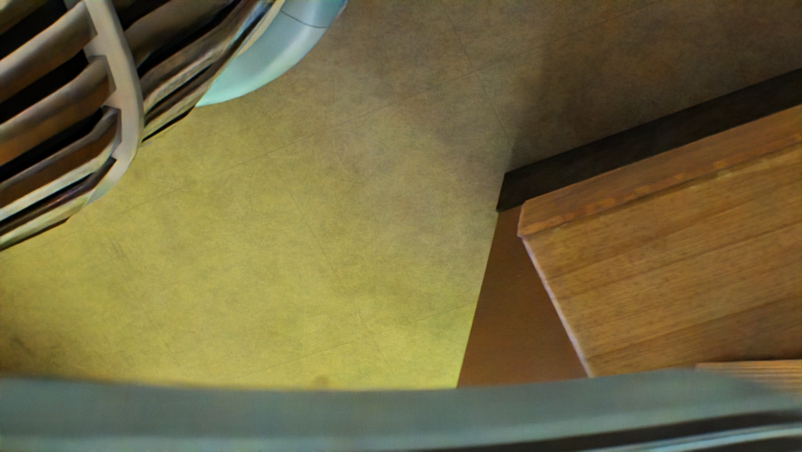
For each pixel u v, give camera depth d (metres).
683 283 0.611
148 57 0.990
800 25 1.442
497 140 1.588
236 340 1.815
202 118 1.648
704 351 0.628
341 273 1.726
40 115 0.813
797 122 0.572
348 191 1.662
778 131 0.574
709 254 0.601
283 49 1.320
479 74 1.549
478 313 1.325
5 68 0.786
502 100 1.560
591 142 1.565
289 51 1.324
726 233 0.594
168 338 1.837
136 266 1.784
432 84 1.566
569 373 1.143
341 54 1.568
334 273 1.728
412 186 1.641
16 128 0.794
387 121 1.602
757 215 0.586
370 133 1.615
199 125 1.654
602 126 1.553
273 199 1.688
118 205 1.739
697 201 0.588
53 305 1.848
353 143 1.626
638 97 1.525
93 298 1.827
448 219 1.656
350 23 1.546
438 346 1.757
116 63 0.885
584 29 1.496
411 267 1.702
